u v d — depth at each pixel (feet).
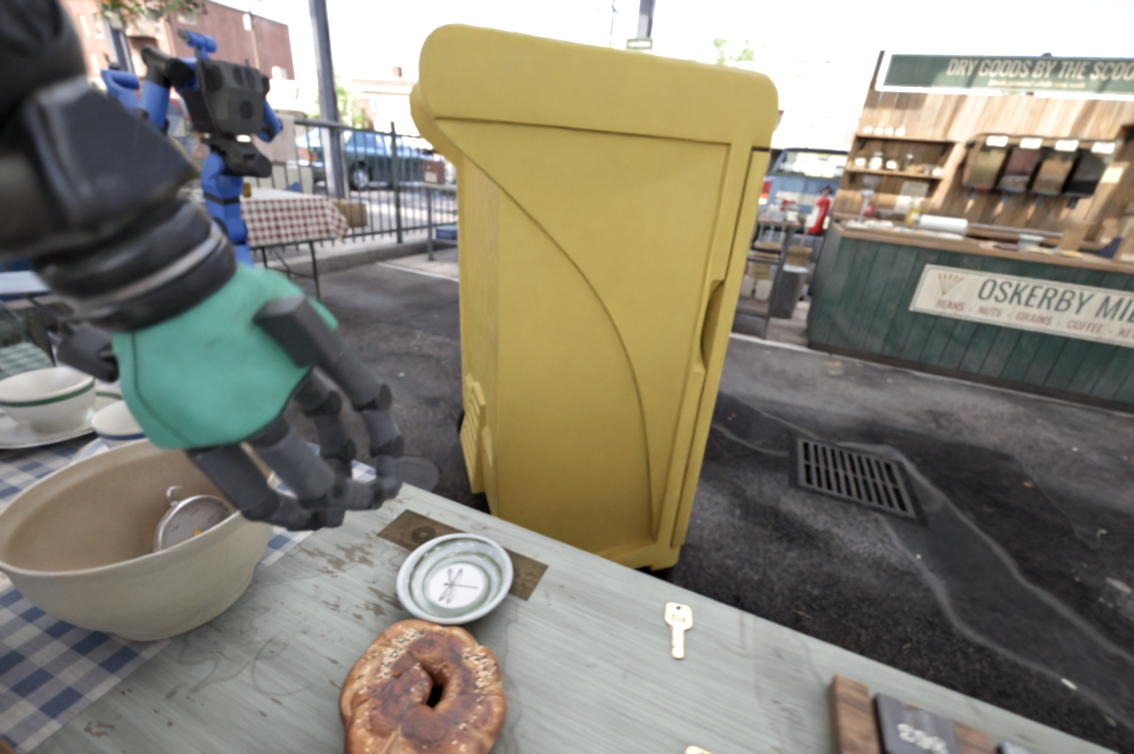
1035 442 8.086
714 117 2.981
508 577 1.342
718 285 3.632
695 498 5.855
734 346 11.252
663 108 2.857
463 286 5.291
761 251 13.040
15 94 0.457
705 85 2.880
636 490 4.306
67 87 0.487
